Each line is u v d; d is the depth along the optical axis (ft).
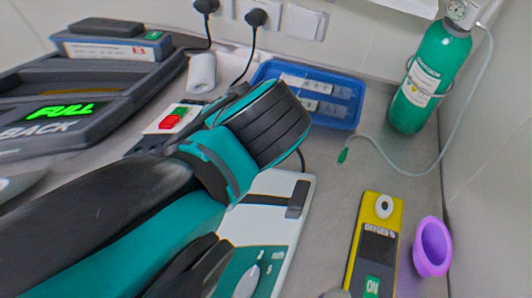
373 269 1.618
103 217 0.664
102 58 1.993
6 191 1.623
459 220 1.864
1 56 2.445
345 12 2.176
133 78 1.991
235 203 0.793
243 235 1.493
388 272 1.630
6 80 1.903
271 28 2.232
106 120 1.783
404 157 2.208
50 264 0.632
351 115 2.322
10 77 1.905
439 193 2.091
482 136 1.871
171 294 0.497
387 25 2.234
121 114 1.846
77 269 0.600
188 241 0.693
